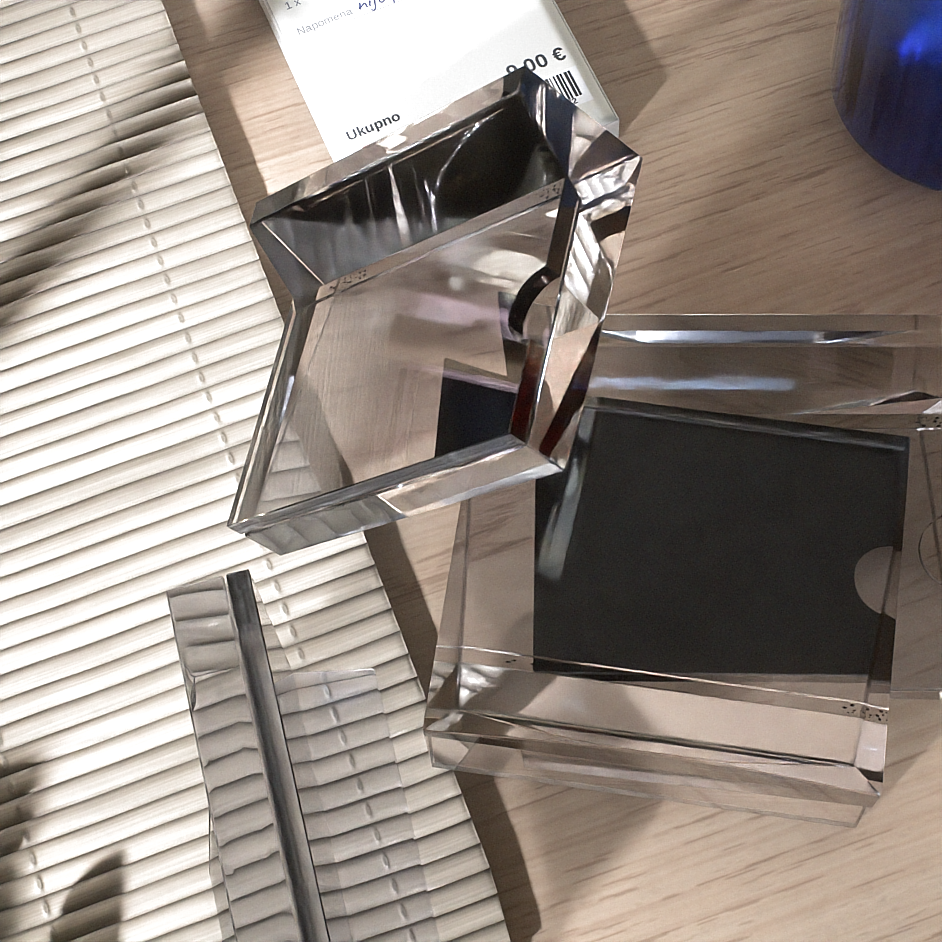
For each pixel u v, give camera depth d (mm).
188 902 473
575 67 557
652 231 545
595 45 570
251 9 581
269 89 570
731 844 477
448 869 474
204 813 482
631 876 475
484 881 472
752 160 553
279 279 545
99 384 530
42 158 559
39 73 570
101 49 573
